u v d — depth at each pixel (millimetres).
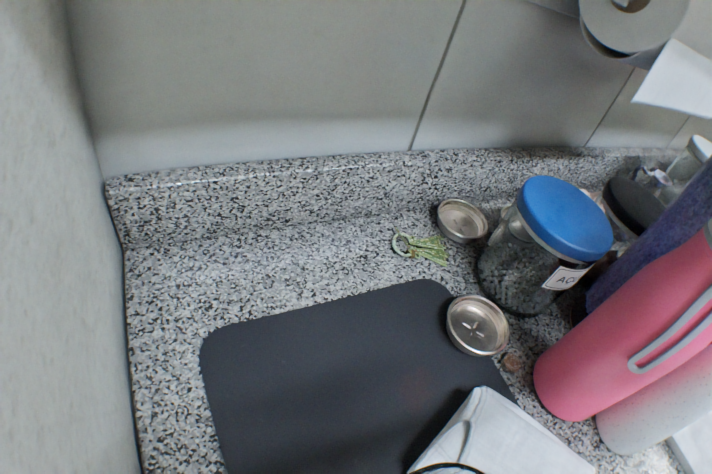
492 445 249
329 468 235
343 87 301
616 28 251
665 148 634
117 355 231
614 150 530
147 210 289
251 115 288
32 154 132
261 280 325
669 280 199
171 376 253
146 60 222
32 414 97
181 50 228
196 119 271
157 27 210
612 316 237
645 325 209
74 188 191
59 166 167
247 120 290
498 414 262
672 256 206
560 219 300
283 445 239
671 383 236
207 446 228
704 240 182
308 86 288
